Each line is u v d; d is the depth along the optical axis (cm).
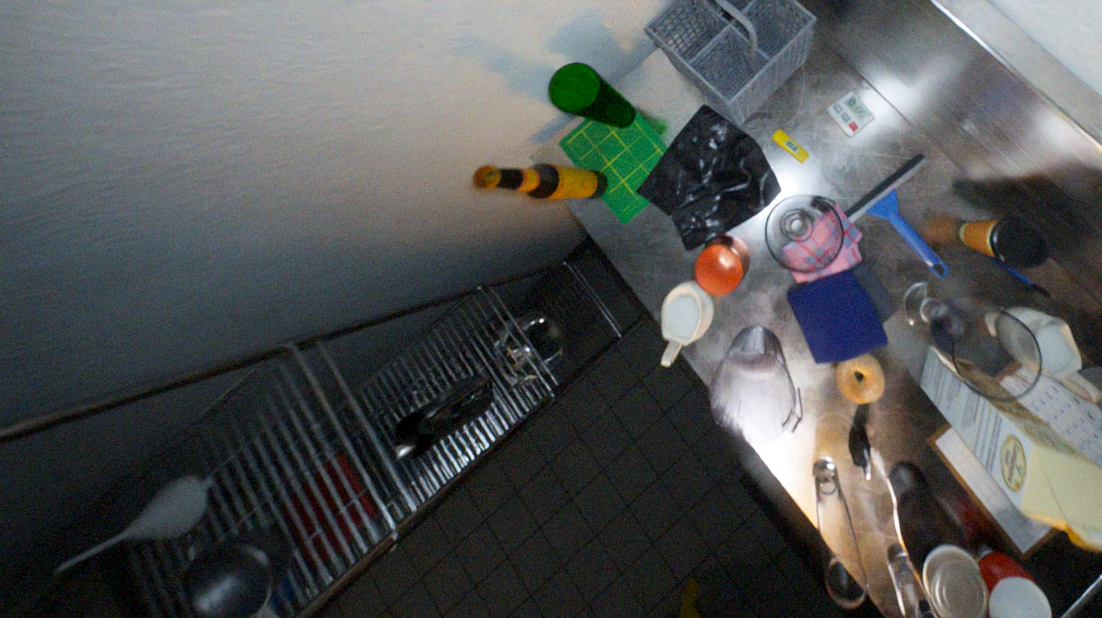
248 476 90.0
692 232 49.3
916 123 54.9
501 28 41.6
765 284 54.3
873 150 56.3
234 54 27.5
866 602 121.1
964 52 36.0
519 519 134.6
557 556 131.6
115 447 50.7
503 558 132.9
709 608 125.5
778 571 125.8
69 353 36.3
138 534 48.4
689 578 126.5
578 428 138.1
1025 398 49.0
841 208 55.3
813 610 123.2
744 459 132.1
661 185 57.0
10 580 57.4
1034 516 29.2
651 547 129.8
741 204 53.8
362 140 40.4
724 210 50.9
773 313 53.6
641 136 59.2
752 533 128.2
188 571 46.1
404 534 50.4
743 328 53.5
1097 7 27.3
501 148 58.6
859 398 48.5
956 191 54.4
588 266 147.7
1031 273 51.8
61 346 35.2
